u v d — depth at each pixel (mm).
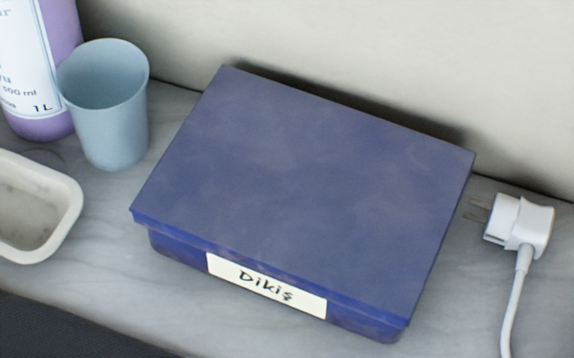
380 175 649
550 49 600
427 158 659
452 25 616
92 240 685
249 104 685
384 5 624
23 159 700
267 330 645
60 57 671
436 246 616
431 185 645
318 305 628
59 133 730
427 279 610
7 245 655
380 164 655
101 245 683
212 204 633
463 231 695
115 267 672
